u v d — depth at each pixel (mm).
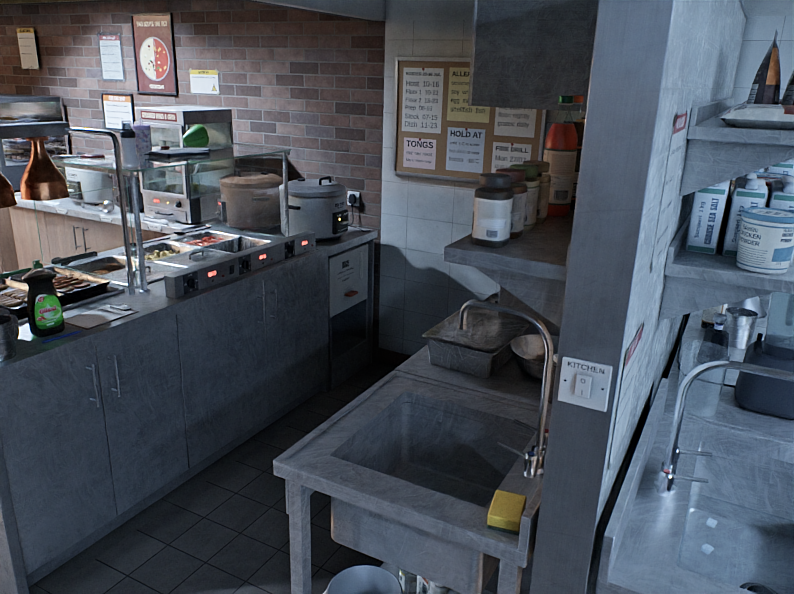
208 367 2956
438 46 3607
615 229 1071
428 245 3970
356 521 1672
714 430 1836
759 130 1413
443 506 1476
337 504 1688
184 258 3317
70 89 5108
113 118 4955
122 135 2653
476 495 1935
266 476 3101
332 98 4014
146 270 3102
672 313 1667
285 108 4198
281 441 3399
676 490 1558
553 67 2010
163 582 2442
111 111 4945
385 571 1974
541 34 2001
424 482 1989
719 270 1528
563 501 1253
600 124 1038
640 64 988
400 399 1990
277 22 4055
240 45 4233
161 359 2697
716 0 1537
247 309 3125
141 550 2601
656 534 1405
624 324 1106
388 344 4311
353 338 4254
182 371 2816
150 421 2704
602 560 1254
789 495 1711
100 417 2476
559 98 1504
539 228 1437
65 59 5044
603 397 1149
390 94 3822
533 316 1515
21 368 2137
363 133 3977
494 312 2679
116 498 2616
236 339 3093
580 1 1924
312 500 2937
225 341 3027
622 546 1366
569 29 1959
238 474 3110
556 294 1246
